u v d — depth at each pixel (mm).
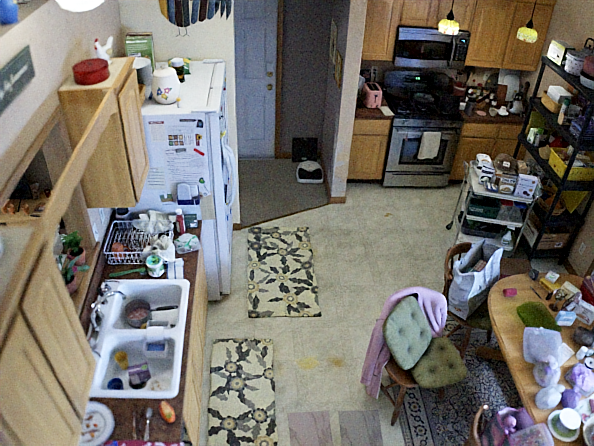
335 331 3911
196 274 3104
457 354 3126
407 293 3115
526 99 5225
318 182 5473
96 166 2627
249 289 4208
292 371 3604
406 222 5021
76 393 1712
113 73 2484
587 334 2820
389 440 3188
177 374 2487
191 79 3373
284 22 4809
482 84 5381
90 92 2342
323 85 5297
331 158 5084
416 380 3006
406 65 4797
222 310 4031
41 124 2147
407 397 3446
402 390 3093
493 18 4551
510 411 2529
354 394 3467
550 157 4153
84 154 1944
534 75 5014
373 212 5127
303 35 4913
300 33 4897
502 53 4802
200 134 3064
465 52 4729
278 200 5220
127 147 2590
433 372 3030
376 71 5219
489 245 3468
